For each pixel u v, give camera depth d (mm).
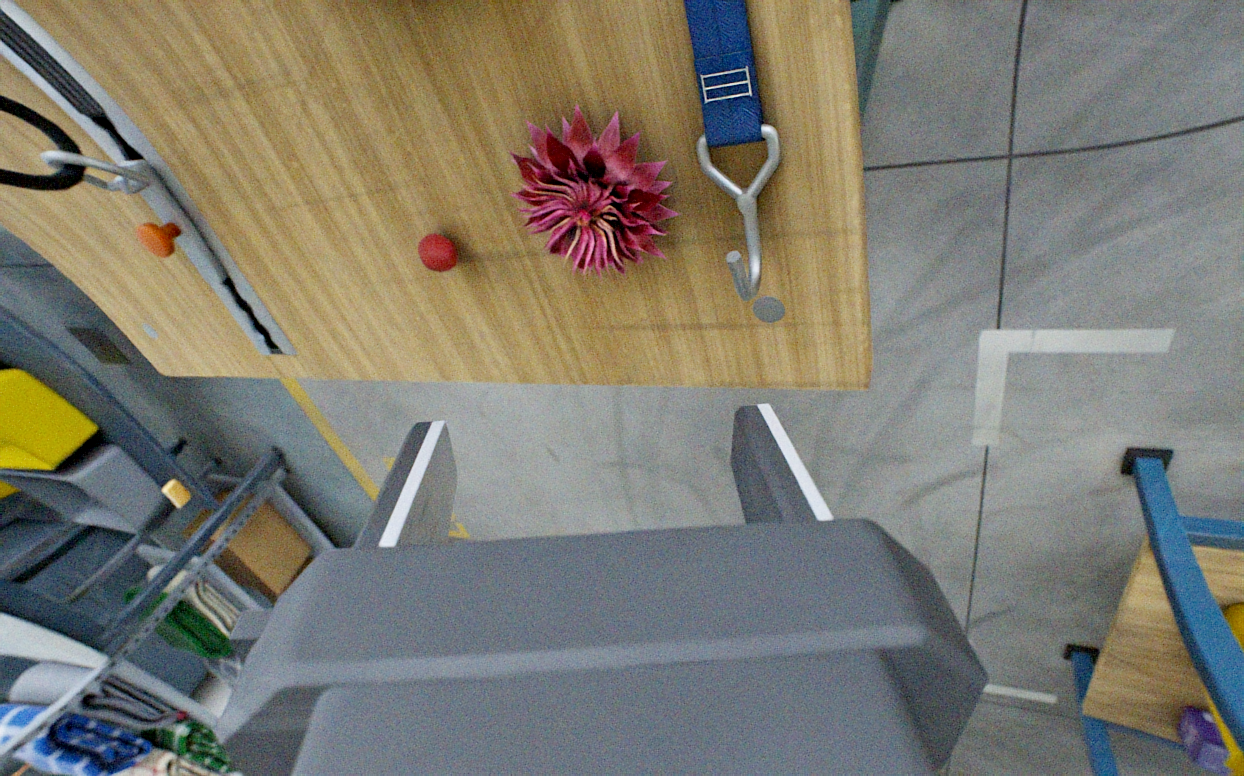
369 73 347
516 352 460
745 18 265
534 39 305
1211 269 1003
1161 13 838
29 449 2024
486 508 2299
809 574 100
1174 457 1240
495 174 364
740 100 285
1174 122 898
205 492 2287
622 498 1973
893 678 89
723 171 318
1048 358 1193
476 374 492
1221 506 1284
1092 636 1675
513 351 460
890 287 1209
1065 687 1868
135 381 2598
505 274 413
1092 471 1327
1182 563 1084
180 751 2385
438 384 1893
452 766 79
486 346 466
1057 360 1189
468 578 101
